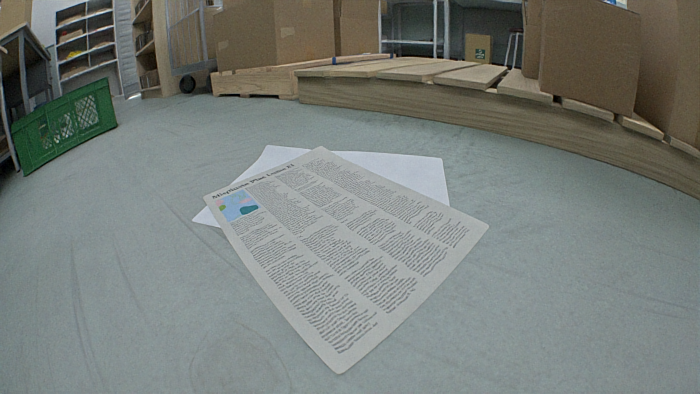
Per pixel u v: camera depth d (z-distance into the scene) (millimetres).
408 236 253
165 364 127
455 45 2674
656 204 248
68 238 229
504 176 354
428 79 592
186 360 134
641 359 84
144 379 110
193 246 243
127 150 559
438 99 568
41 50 895
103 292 169
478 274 205
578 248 211
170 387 112
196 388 117
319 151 433
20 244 185
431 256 227
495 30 2292
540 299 170
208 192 342
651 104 330
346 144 477
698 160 211
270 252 238
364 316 177
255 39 876
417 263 221
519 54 2303
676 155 258
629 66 289
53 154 626
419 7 2683
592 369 102
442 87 550
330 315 179
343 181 353
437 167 382
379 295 194
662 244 176
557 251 213
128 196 337
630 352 96
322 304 187
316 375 138
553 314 154
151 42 1381
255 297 192
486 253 225
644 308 122
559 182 332
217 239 255
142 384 106
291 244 248
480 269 209
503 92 468
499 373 125
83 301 151
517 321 158
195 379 123
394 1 2653
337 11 1067
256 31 857
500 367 129
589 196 292
